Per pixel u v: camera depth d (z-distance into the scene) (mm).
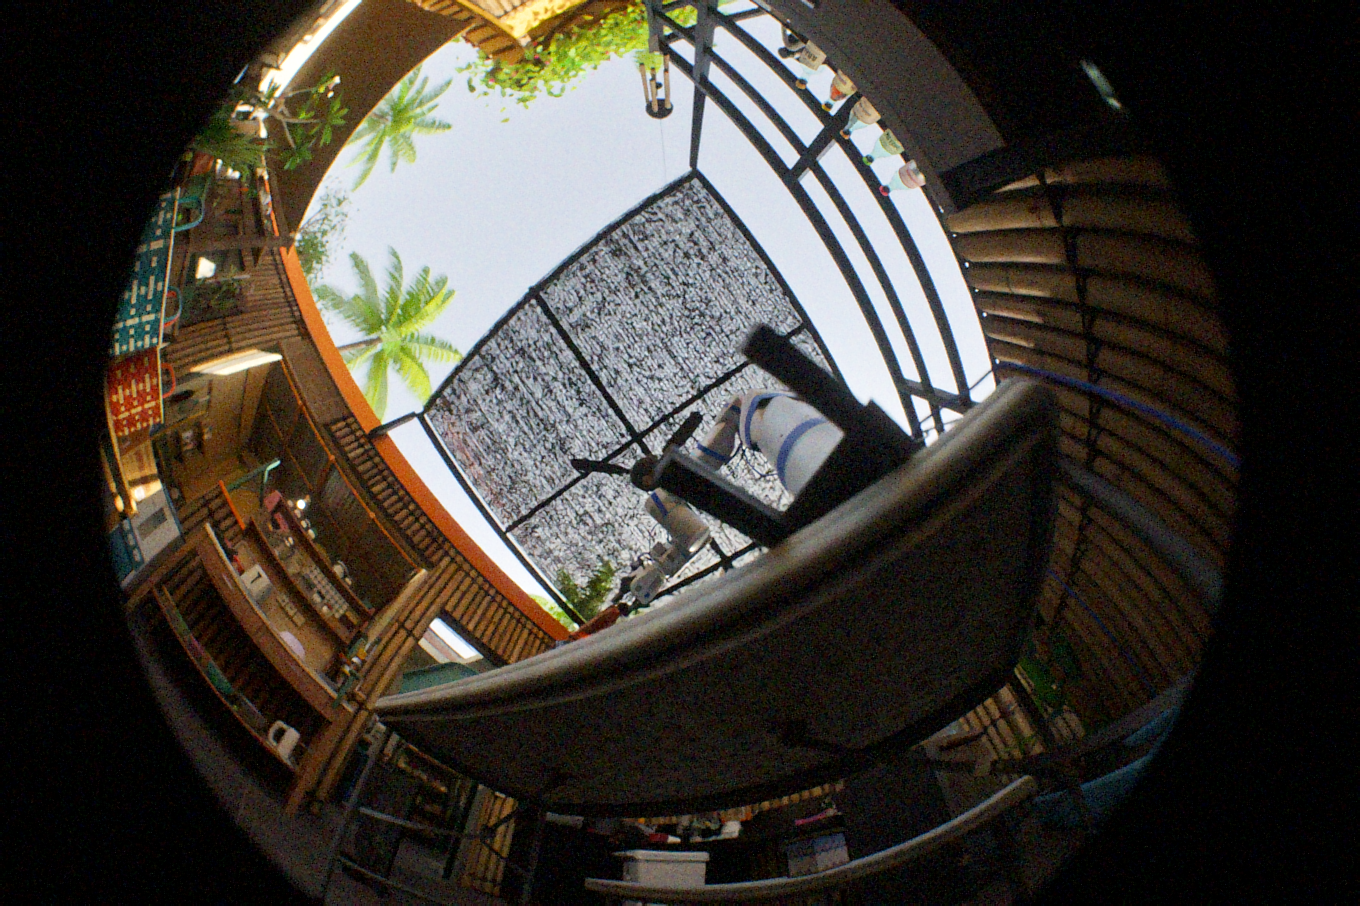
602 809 649
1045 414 195
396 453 2535
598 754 447
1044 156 83
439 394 2841
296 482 2518
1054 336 454
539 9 950
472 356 2714
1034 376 606
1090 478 132
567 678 310
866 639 313
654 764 458
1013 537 274
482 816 1178
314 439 2361
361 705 1126
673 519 990
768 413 563
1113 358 274
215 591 532
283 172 1031
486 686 350
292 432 2269
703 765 469
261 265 1269
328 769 611
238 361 1092
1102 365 316
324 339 2071
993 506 257
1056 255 321
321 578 1506
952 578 287
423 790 2092
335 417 1954
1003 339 660
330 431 1921
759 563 278
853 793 893
